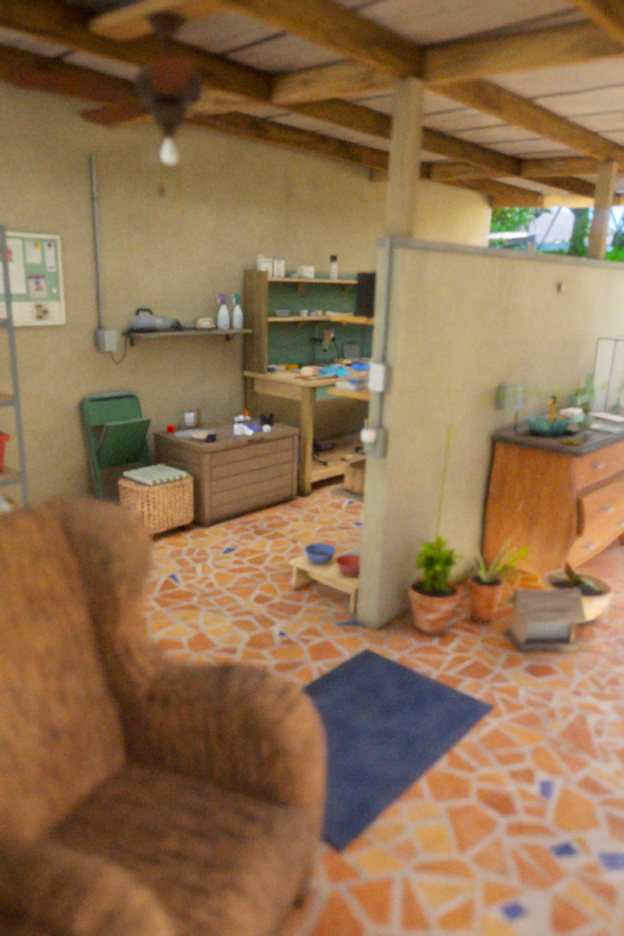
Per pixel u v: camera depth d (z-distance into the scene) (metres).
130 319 4.571
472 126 4.088
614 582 3.925
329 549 3.712
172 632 3.210
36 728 1.598
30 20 2.406
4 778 1.496
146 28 2.468
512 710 2.709
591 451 3.519
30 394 4.165
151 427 4.884
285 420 5.916
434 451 3.348
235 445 4.583
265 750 1.673
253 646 3.112
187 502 4.407
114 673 1.789
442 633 3.265
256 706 1.667
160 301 4.716
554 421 3.841
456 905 1.852
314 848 1.759
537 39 2.409
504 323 3.608
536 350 3.972
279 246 5.433
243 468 4.696
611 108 3.432
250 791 1.718
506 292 3.551
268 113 4.116
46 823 1.596
